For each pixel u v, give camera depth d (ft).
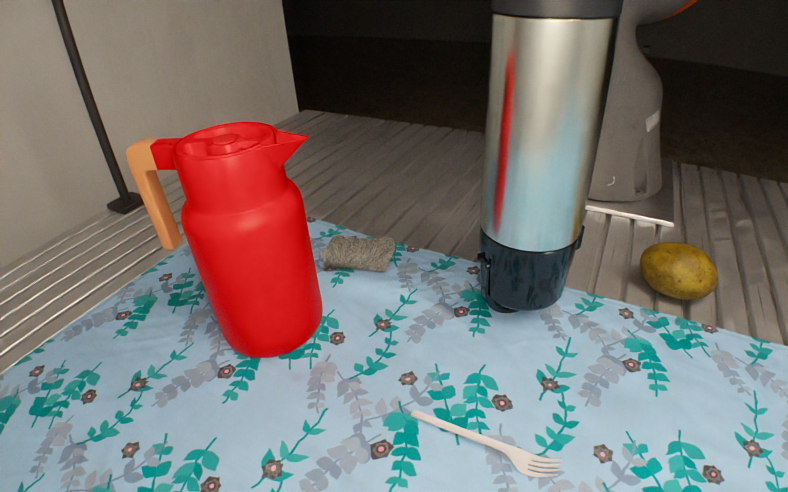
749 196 2.509
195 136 1.396
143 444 1.340
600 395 1.432
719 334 1.613
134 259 2.240
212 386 1.538
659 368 1.505
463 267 2.055
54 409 1.447
